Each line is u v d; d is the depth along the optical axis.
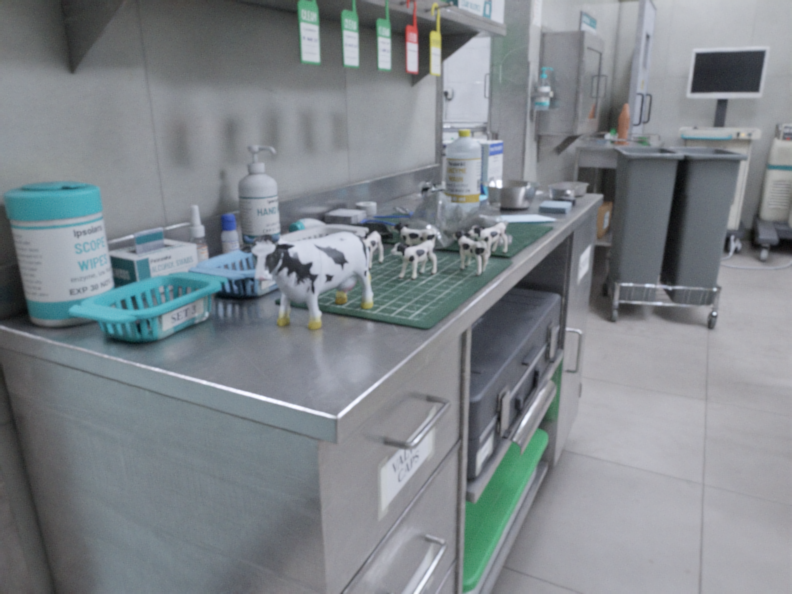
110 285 0.783
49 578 0.904
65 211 0.708
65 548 0.840
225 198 1.133
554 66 2.952
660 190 2.893
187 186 1.045
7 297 0.776
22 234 0.708
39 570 0.887
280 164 1.266
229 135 1.120
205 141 1.069
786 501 1.723
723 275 3.967
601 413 2.224
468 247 0.950
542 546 1.560
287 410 0.554
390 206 1.600
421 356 0.680
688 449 1.988
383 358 0.649
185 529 0.689
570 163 3.971
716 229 2.894
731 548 1.544
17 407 0.789
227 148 1.120
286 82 1.247
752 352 2.749
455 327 0.769
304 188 1.354
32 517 0.866
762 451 1.971
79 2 0.783
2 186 0.767
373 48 1.539
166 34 0.962
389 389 0.615
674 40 4.794
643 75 4.535
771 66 4.549
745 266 4.178
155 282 0.794
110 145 0.899
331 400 0.559
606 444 2.023
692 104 4.863
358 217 1.391
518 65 2.788
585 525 1.636
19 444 0.834
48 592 0.905
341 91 1.434
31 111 0.787
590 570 1.478
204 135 1.064
